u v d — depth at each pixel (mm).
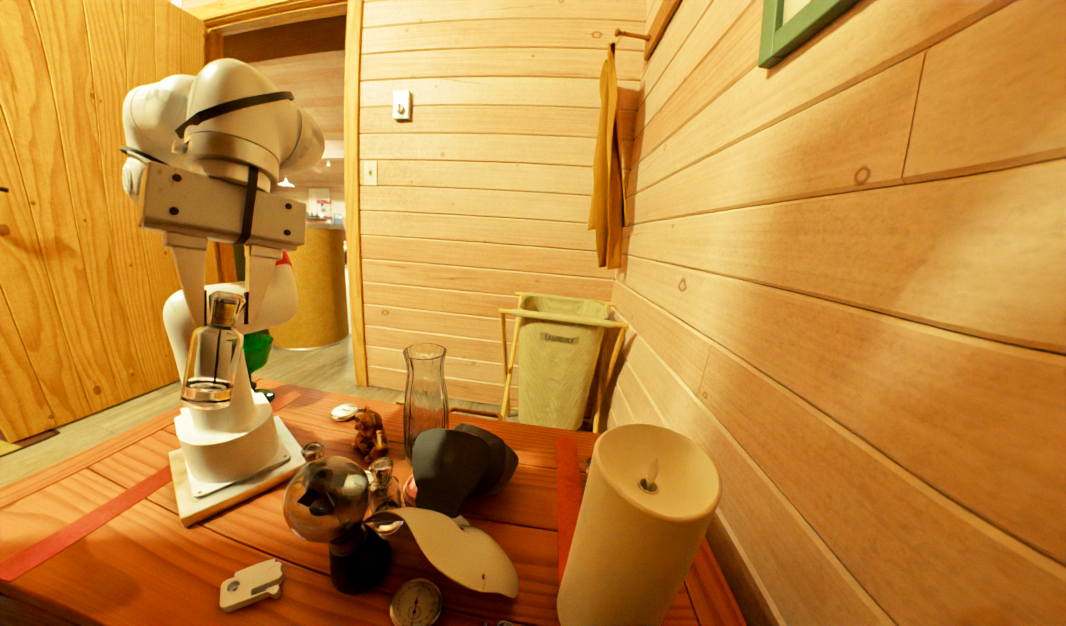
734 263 456
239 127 221
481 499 412
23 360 801
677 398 600
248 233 242
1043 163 130
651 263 846
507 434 565
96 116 932
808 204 314
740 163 453
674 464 239
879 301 224
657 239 814
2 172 730
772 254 371
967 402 150
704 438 481
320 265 1904
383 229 1377
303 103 5863
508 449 402
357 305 1471
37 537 243
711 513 181
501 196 1272
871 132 234
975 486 139
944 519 149
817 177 301
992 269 145
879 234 227
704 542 350
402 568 305
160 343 1284
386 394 1525
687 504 200
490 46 1138
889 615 165
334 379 1621
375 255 1413
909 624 153
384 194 1338
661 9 805
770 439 335
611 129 942
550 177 1227
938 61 174
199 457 336
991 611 126
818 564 232
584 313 1220
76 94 861
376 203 1353
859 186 250
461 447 355
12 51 721
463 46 1150
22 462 729
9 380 771
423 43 1166
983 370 144
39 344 840
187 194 202
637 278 965
